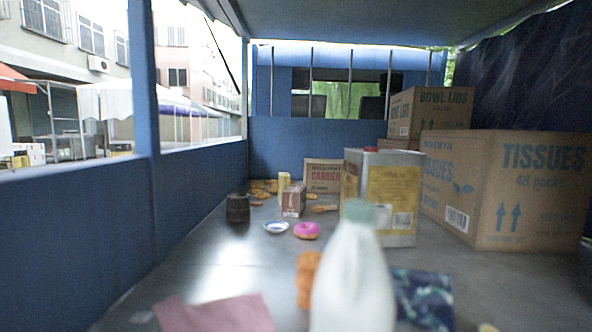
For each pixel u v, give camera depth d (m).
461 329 0.527
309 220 1.141
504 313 0.579
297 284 0.562
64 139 14.454
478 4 1.313
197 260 0.765
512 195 0.856
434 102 1.391
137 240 0.630
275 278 0.686
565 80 1.098
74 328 0.454
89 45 11.212
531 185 0.848
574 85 1.067
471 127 1.666
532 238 0.878
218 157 1.271
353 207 0.381
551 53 1.166
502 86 1.444
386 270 0.373
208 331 0.495
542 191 0.850
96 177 0.493
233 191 1.671
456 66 1.856
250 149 2.024
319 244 0.901
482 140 0.871
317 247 0.878
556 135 0.823
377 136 2.010
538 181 0.845
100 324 0.508
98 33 11.693
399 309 0.574
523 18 1.342
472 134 0.924
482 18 1.466
